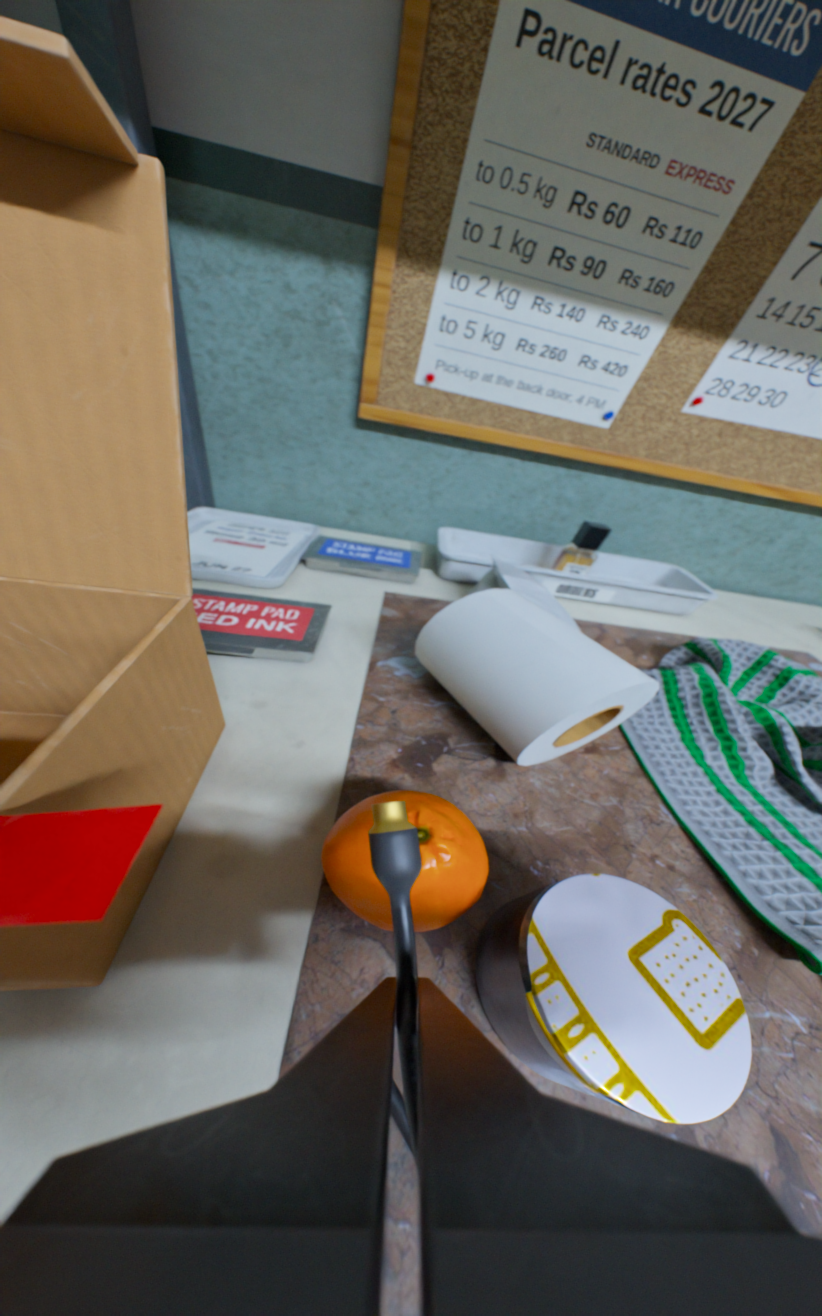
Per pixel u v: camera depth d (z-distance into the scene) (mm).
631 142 268
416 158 275
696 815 210
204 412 409
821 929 159
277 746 204
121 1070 107
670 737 259
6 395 106
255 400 399
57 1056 107
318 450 435
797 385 372
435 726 235
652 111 258
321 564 381
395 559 405
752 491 447
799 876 183
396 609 347
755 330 342
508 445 415
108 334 101
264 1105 54
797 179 279
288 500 481
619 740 253
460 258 312
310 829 171
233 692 231
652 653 361
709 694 259
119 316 99
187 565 134
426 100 257
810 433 403
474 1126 51
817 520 486
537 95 255
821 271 313
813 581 557
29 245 92
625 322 340
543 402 387
